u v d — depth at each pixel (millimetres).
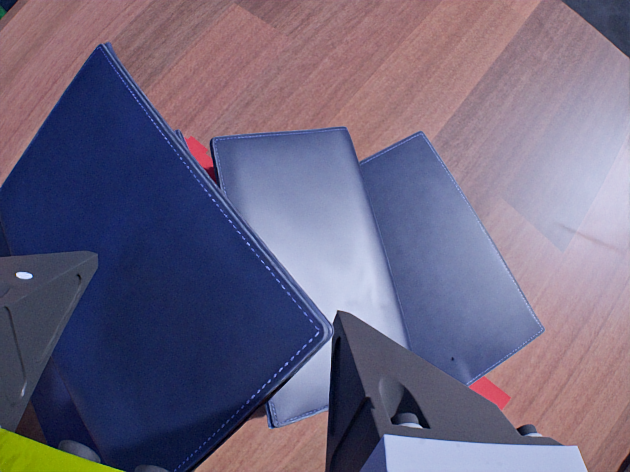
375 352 106
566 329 267
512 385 264
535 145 285
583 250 274
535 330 264
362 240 256
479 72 293
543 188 281
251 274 114
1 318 75
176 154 133
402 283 266
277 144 250
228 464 261
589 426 257
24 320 84
